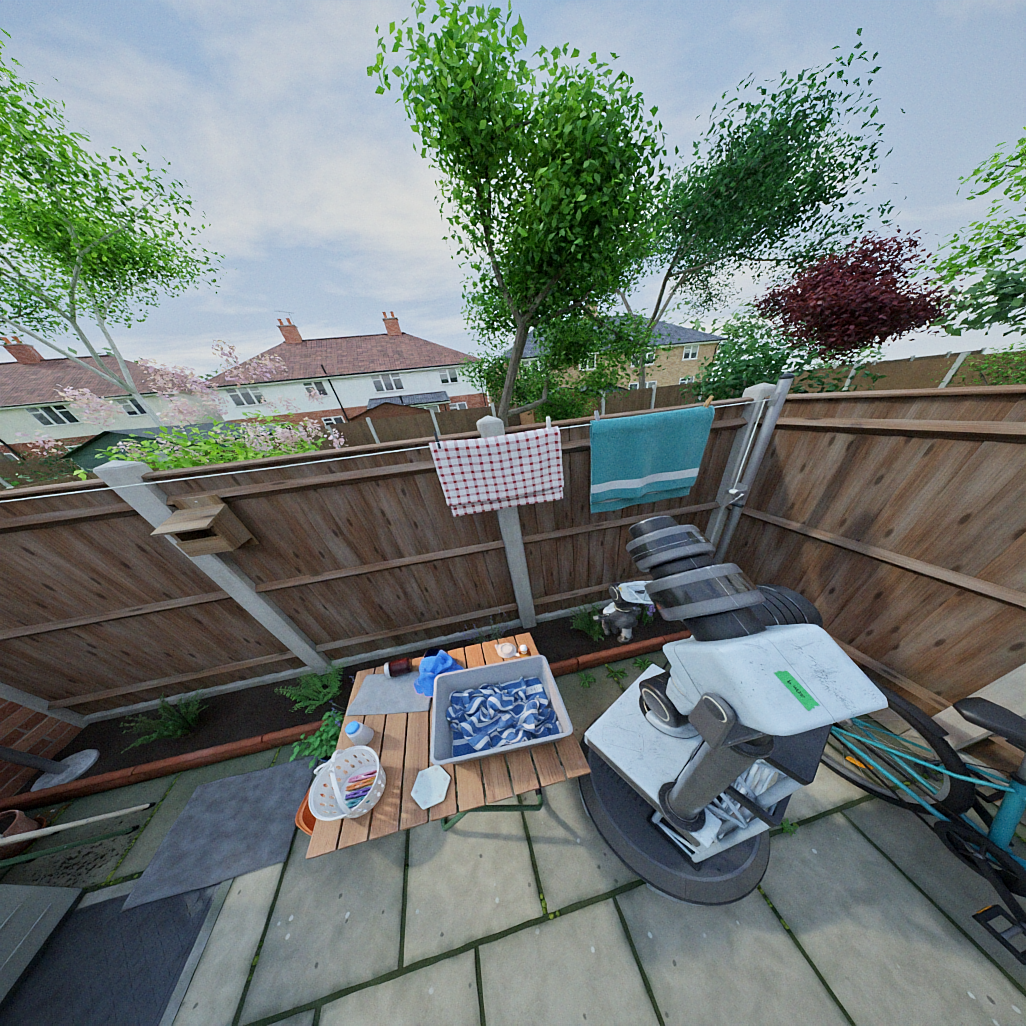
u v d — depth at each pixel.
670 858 0.863
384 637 1.792
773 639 0.296
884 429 1.046
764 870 0.864
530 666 1.064
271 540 1.322
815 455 1.296
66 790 1.344
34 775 1.449
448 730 0.925
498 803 1.214
